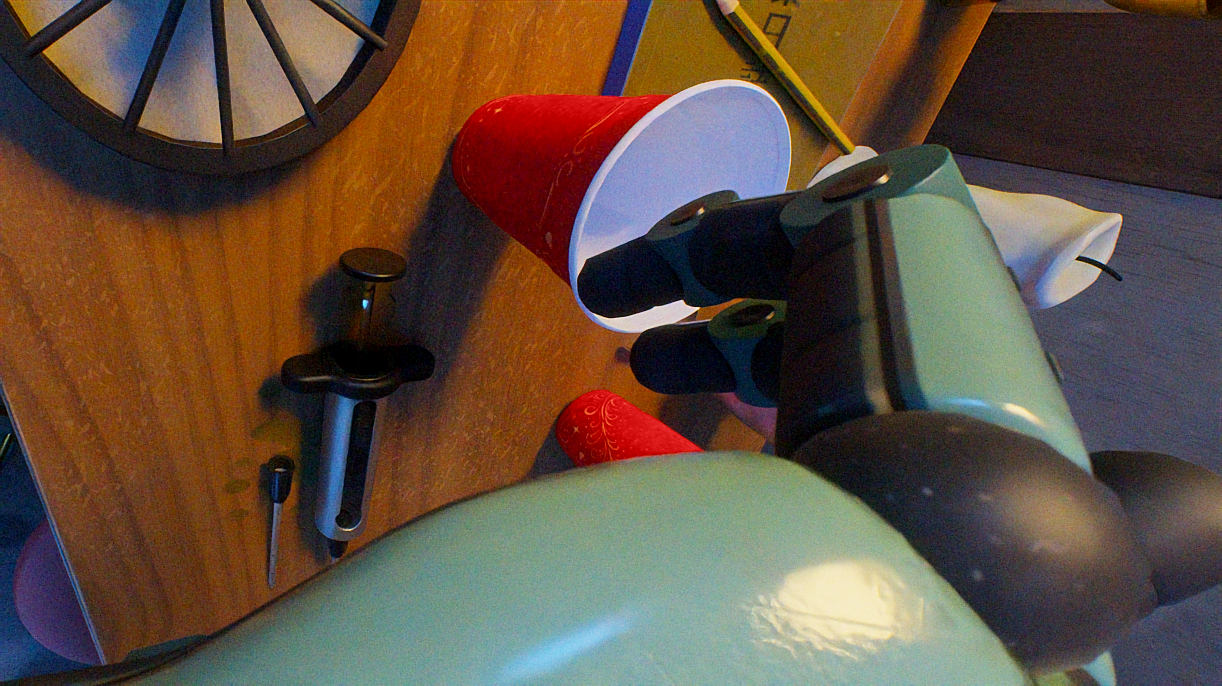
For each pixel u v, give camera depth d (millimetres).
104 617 348
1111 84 290
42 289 237
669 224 84
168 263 247
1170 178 277
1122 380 301
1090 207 303
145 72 182
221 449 308
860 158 321
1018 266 260
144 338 262
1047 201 260
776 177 182
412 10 199
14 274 231
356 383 260
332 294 279
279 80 217
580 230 166
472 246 288
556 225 183
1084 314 310
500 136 220
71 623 567
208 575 356
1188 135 270
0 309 237
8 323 240
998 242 264
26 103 203
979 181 343
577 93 262
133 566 333
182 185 232
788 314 51
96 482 295
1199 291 274
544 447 388
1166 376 287
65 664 1186
